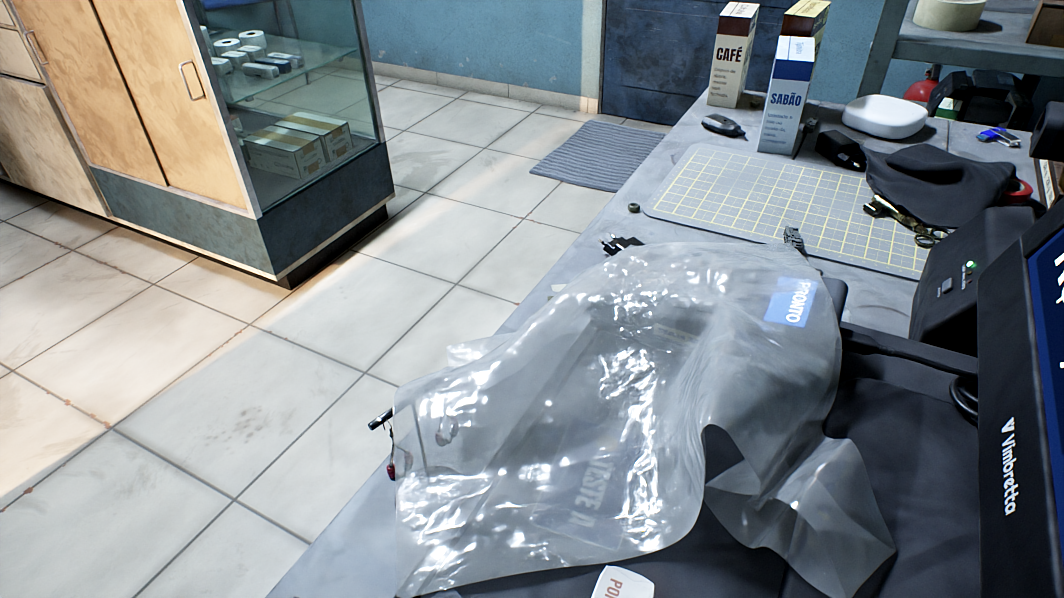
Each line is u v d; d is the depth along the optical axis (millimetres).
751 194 855
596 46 2926
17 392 1721
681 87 2839
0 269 2192
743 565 346
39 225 2420
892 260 727
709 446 409
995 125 1411
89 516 1411
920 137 986
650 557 351
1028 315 330
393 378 1722
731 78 1069
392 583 446
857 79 2484
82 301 2034
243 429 1596
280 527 1376
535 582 341
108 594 1269
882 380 450
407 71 3533
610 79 2986
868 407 400
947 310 520
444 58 3371
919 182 858
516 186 2556
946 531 332
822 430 388
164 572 1302
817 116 1060
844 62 2473
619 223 813
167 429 1603
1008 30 1074
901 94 2439
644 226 806
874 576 314
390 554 464
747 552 351
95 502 1439
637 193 873
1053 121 611
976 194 785
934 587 309
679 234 789
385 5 3366
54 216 2471
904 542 328
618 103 3034
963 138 979
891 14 1030
